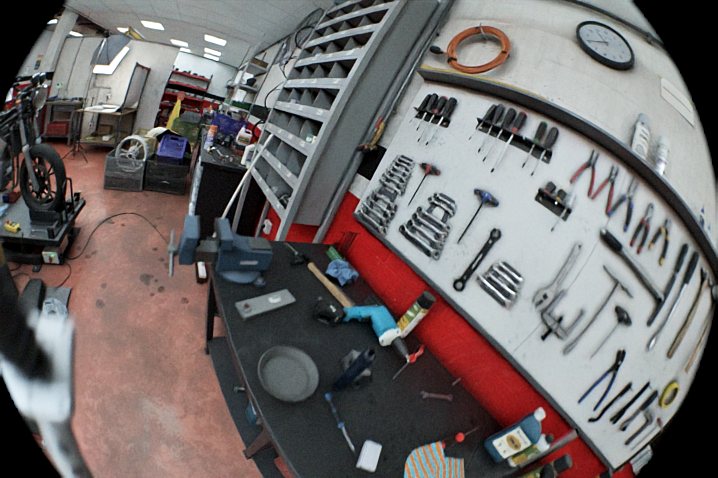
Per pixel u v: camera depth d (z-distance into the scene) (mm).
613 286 317
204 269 1518
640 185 230
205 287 1499
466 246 716
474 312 673
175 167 2116
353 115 963
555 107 400
